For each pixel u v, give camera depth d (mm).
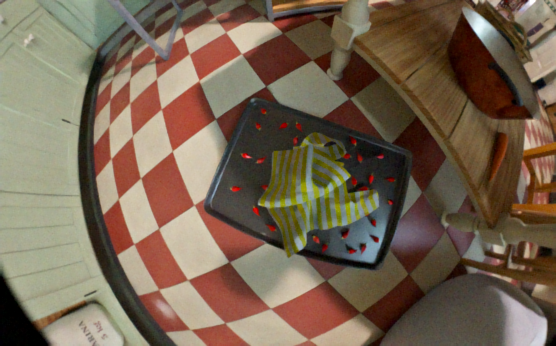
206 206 332
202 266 284
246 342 183
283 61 503
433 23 334
